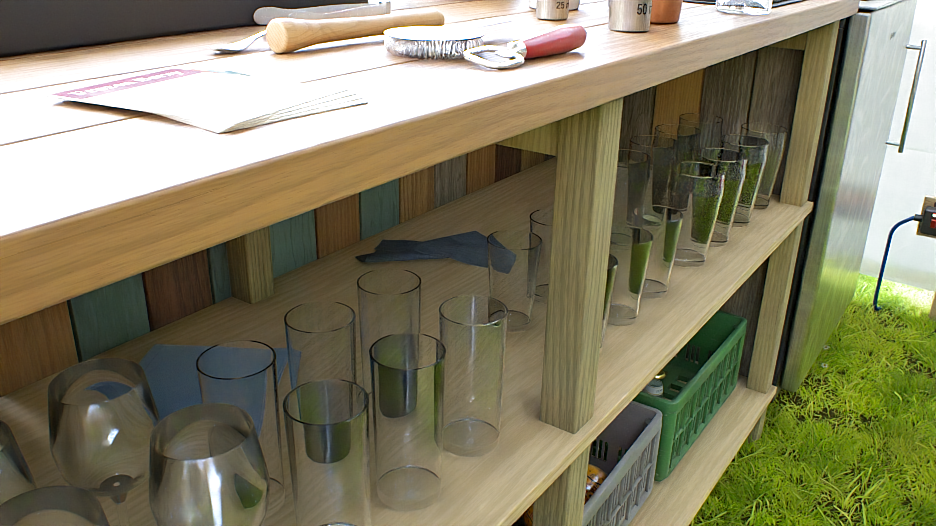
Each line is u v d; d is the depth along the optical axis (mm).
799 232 1573
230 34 762
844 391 1924
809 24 1160
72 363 946
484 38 764
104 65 600
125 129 423
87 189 330
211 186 352
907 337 2228
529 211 1475
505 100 532
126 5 702
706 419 1563
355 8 853
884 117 1891
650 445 1325
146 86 503
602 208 758
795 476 1635
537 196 1555
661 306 1123
